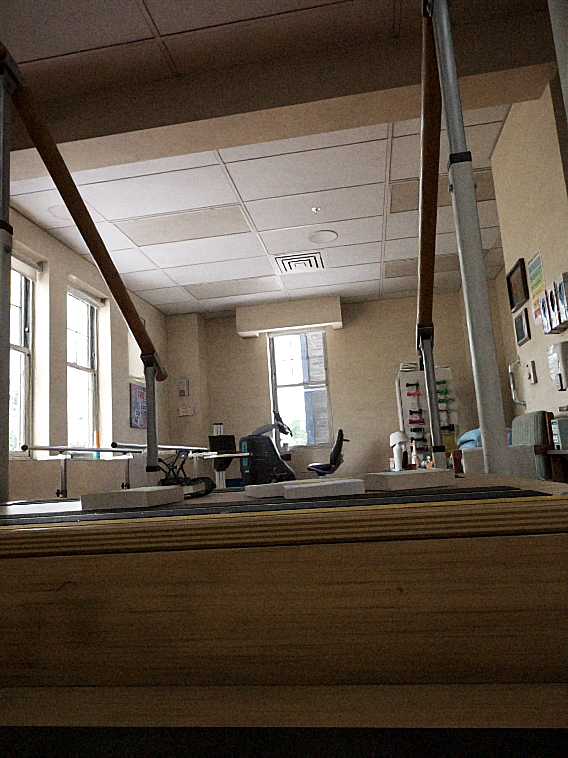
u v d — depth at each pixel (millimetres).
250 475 7000
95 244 1358
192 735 276
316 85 2917
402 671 327
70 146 3156
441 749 247
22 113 1120
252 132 3141
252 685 340
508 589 324
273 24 2747
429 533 335
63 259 5122
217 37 2806
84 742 277
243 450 7059
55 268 4971
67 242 5117
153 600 357
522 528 327
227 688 334
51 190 4170
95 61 2912
